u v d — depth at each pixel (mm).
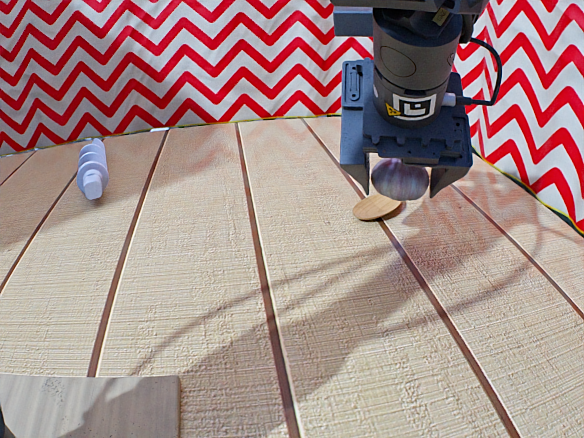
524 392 248
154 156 705
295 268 403
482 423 232
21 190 608
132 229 477
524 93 531
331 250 429
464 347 298
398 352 300
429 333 316
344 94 342
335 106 912
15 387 245
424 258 411
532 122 530
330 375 285
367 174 356
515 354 283
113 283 383
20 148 814
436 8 179
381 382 276
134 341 314
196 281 387
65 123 813
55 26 698
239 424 248
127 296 366
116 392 255
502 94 580
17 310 338
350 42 835
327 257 418
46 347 299
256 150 708
